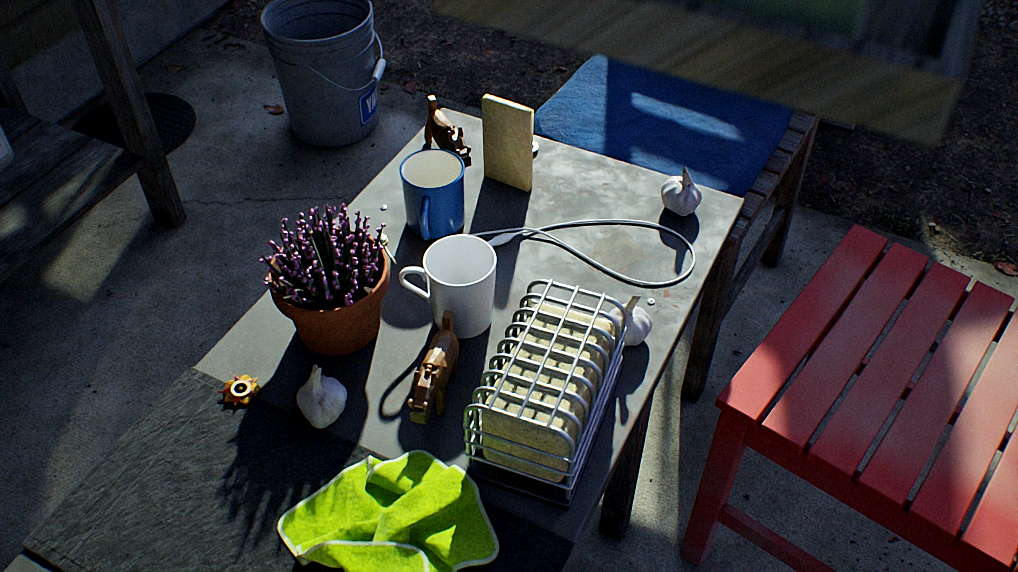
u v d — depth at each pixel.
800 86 0.308
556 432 0.841
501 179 1.287
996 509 1.072
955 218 2.109
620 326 0.950
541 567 0.875
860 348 1.252
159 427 0.991
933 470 1.112
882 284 1.339
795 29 0.300
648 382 1.038
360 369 1.054
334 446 0.974
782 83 0.311
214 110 2.415
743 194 1.448
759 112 1.563
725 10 0.309
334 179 2.206
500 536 0.898
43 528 0.903
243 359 1.065
